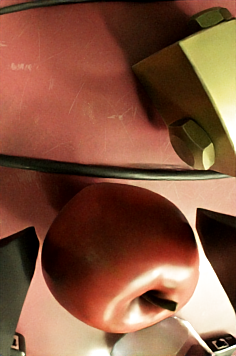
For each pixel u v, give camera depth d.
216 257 0.082
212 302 0.186
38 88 0.113
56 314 0.146
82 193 0.099
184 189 0.149
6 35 0.100
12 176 0.120
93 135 0.126
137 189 0.099
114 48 0.118
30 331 0.144
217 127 0.093
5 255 0.075
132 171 0.131
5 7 0.091
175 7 0.120
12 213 0.124
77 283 0.079
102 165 0.131
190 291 0.092
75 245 0.082
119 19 0.114
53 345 0.153
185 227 0.092
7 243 0.078
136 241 0.078
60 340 0.153
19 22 0.100
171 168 0.143
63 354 0.157
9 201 0.122
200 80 0.082
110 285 0.076
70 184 0.129
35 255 0.098
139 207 0.087
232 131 0.090
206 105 0.089
